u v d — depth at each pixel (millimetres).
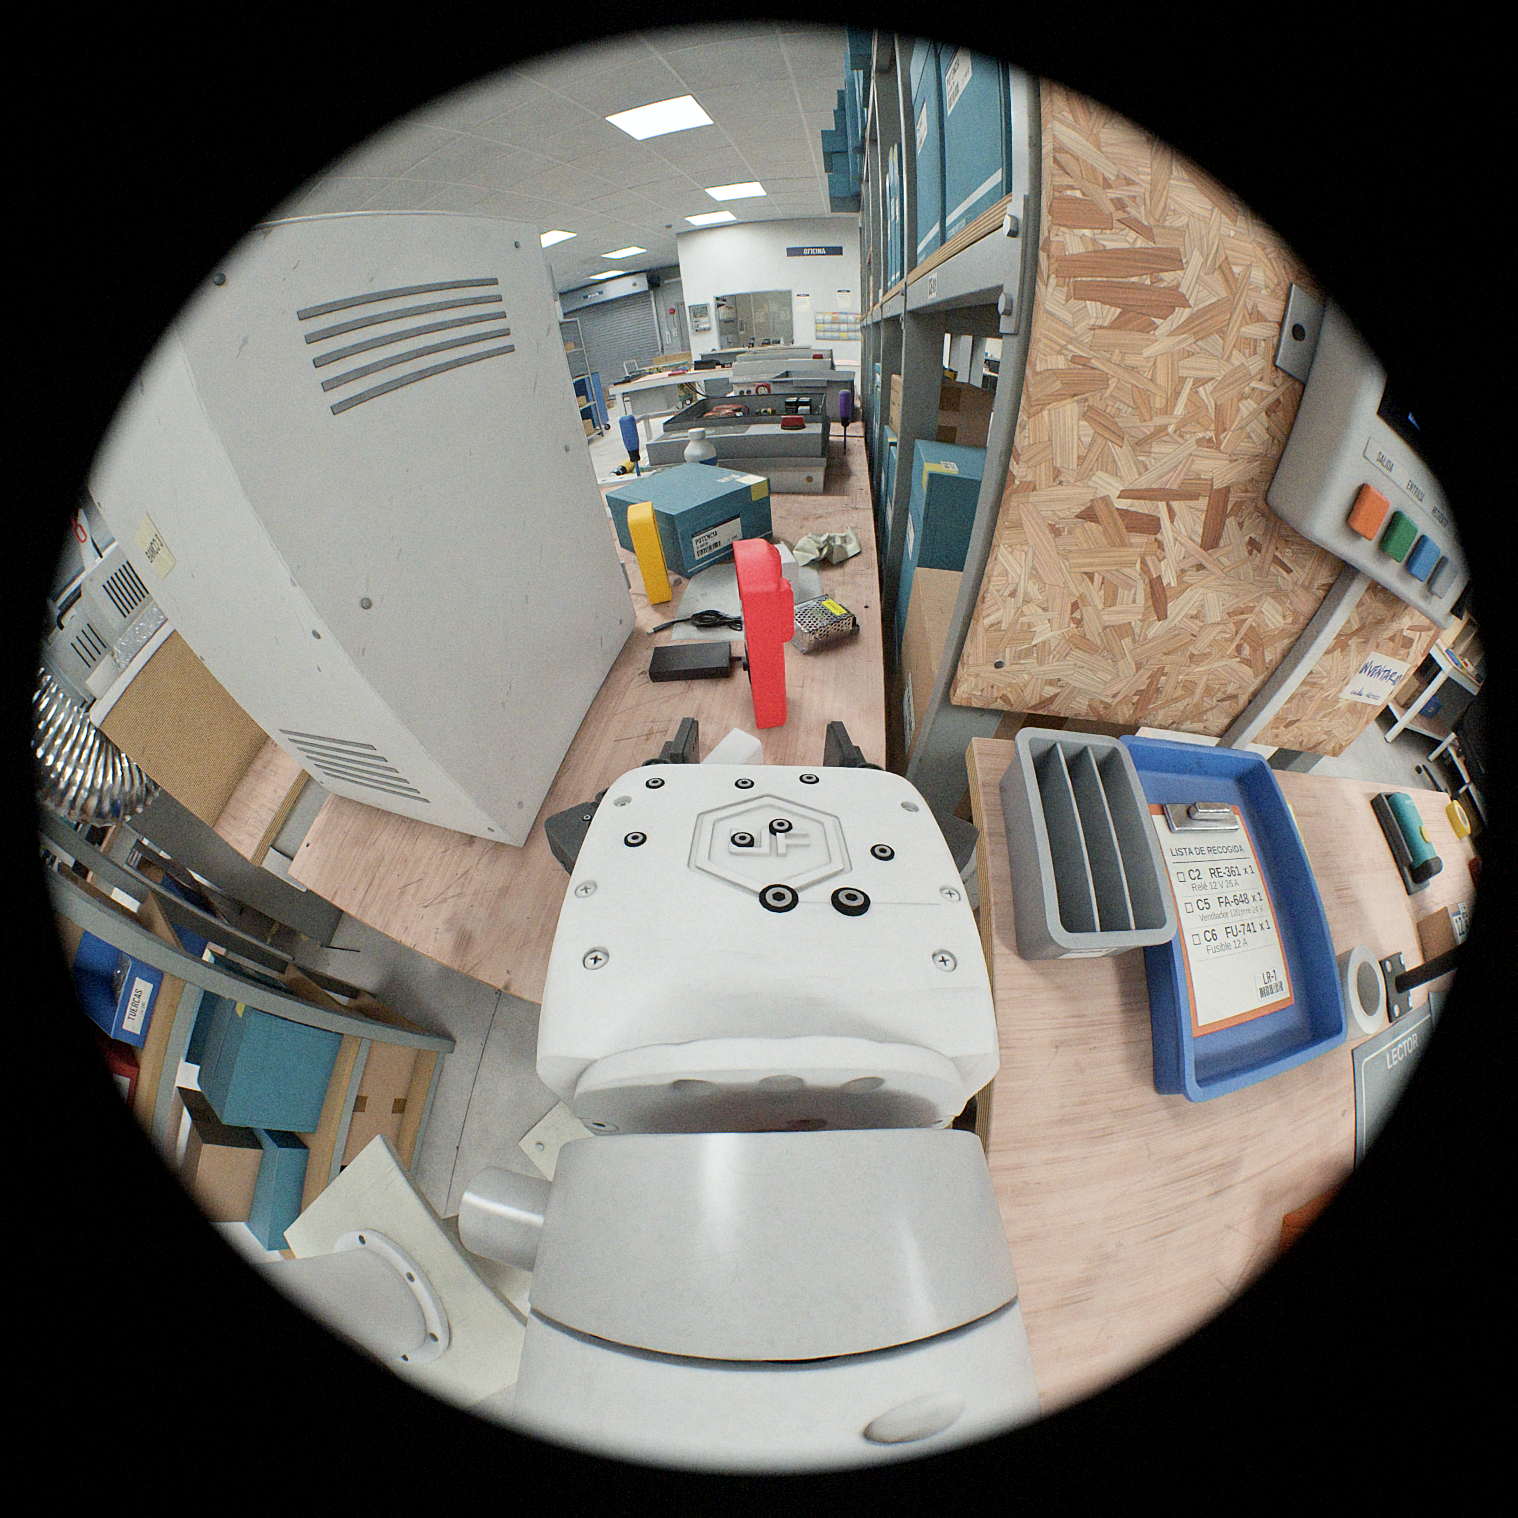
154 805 458
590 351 7449
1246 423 105
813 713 463
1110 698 278
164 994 216
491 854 381
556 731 422
